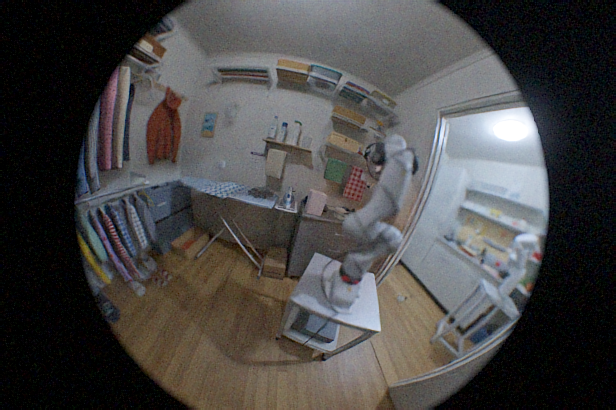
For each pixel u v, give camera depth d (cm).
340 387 30.4
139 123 37.0
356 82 99.5
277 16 32.8
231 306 72.1
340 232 107.2
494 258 52.9
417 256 162.3
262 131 110.8
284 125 100.9
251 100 97.3
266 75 80.8
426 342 52.4
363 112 112.9
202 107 88.9
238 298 81.8
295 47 67.0
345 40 50.9
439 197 144.2
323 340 52.7
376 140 122.5
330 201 143.9
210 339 40.7
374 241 38.0
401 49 40.4
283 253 134.6
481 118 43.9
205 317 53.0
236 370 29.9
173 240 91.7
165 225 79.5
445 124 58.2
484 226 83.2
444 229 134.4
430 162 66.2
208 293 72.3
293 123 111.8
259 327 64.9
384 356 49.7
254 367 35.7
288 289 110.0
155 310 32.4
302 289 46.7
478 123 51.2
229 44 54.5
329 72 78.7
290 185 133.0
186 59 44.5
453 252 102.7
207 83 78.8
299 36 53.3
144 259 50.9
